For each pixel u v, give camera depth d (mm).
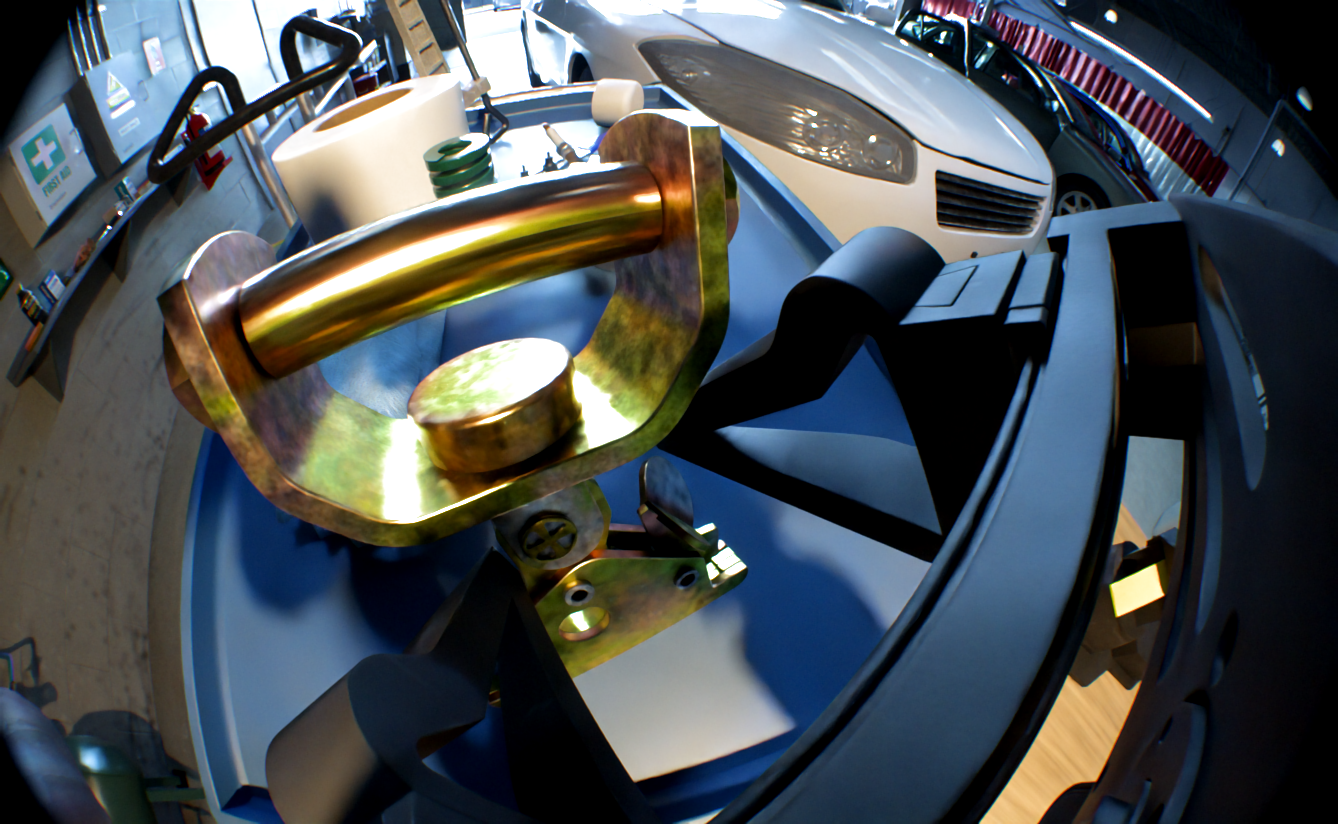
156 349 881
